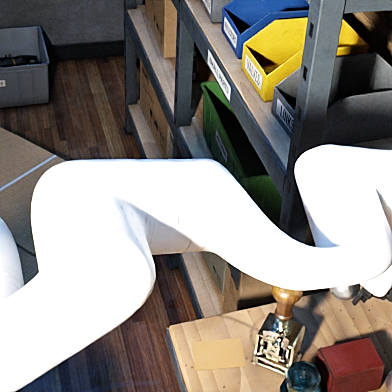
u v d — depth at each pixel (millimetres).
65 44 3347
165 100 2158
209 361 986
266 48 1546
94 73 3310
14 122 2925
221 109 2008
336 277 662
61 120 2971
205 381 959
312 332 1047
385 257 675
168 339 1025
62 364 1997
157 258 2374
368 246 662
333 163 710
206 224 619
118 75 3317
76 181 574
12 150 2605
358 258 655
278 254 632
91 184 574
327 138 1320
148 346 2078
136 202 588
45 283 515
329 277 657
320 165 712
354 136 1346
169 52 2357
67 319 525
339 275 660
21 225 2290
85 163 597
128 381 1974
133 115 2809
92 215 546
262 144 1357
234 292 1913
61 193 566
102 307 533
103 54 3436
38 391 1920
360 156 722
